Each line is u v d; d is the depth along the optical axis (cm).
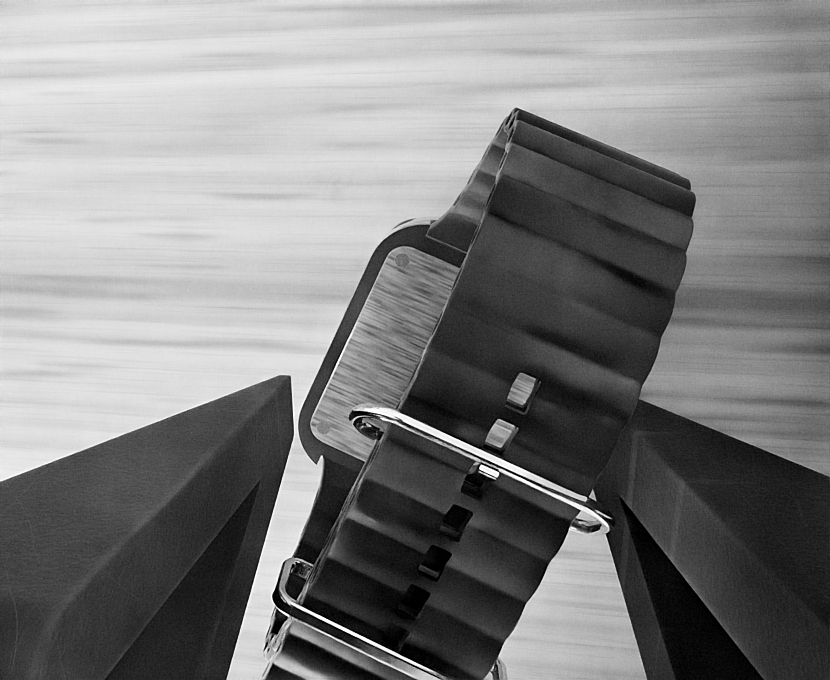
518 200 11.5
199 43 16.8
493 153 14.2
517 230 11.4
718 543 8.9
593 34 15.5
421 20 16.0
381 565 11.8
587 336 11.0
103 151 17.5
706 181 15.5
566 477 11.1
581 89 15.6
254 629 18.7
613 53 15.4
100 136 17.5
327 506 16.4
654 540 11.5
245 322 17.6
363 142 16.5
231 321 17.6
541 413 11.1
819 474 9.7
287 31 16.4
